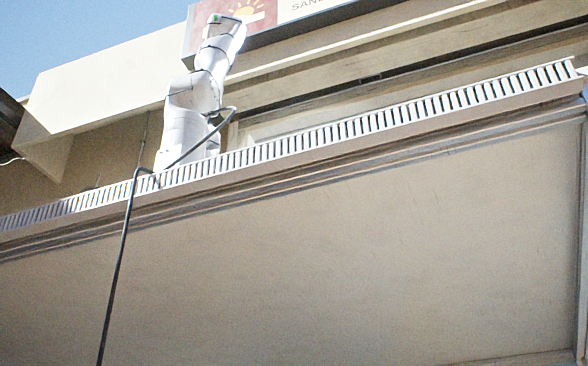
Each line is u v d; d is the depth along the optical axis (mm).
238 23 1530
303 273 1276
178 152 1064
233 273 1277
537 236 1138
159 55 3426
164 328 1561
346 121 873
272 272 1272
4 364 1842
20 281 1317
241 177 929
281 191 934
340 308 1441
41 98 3694
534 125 805
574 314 1450
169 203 990
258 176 943
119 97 3331
